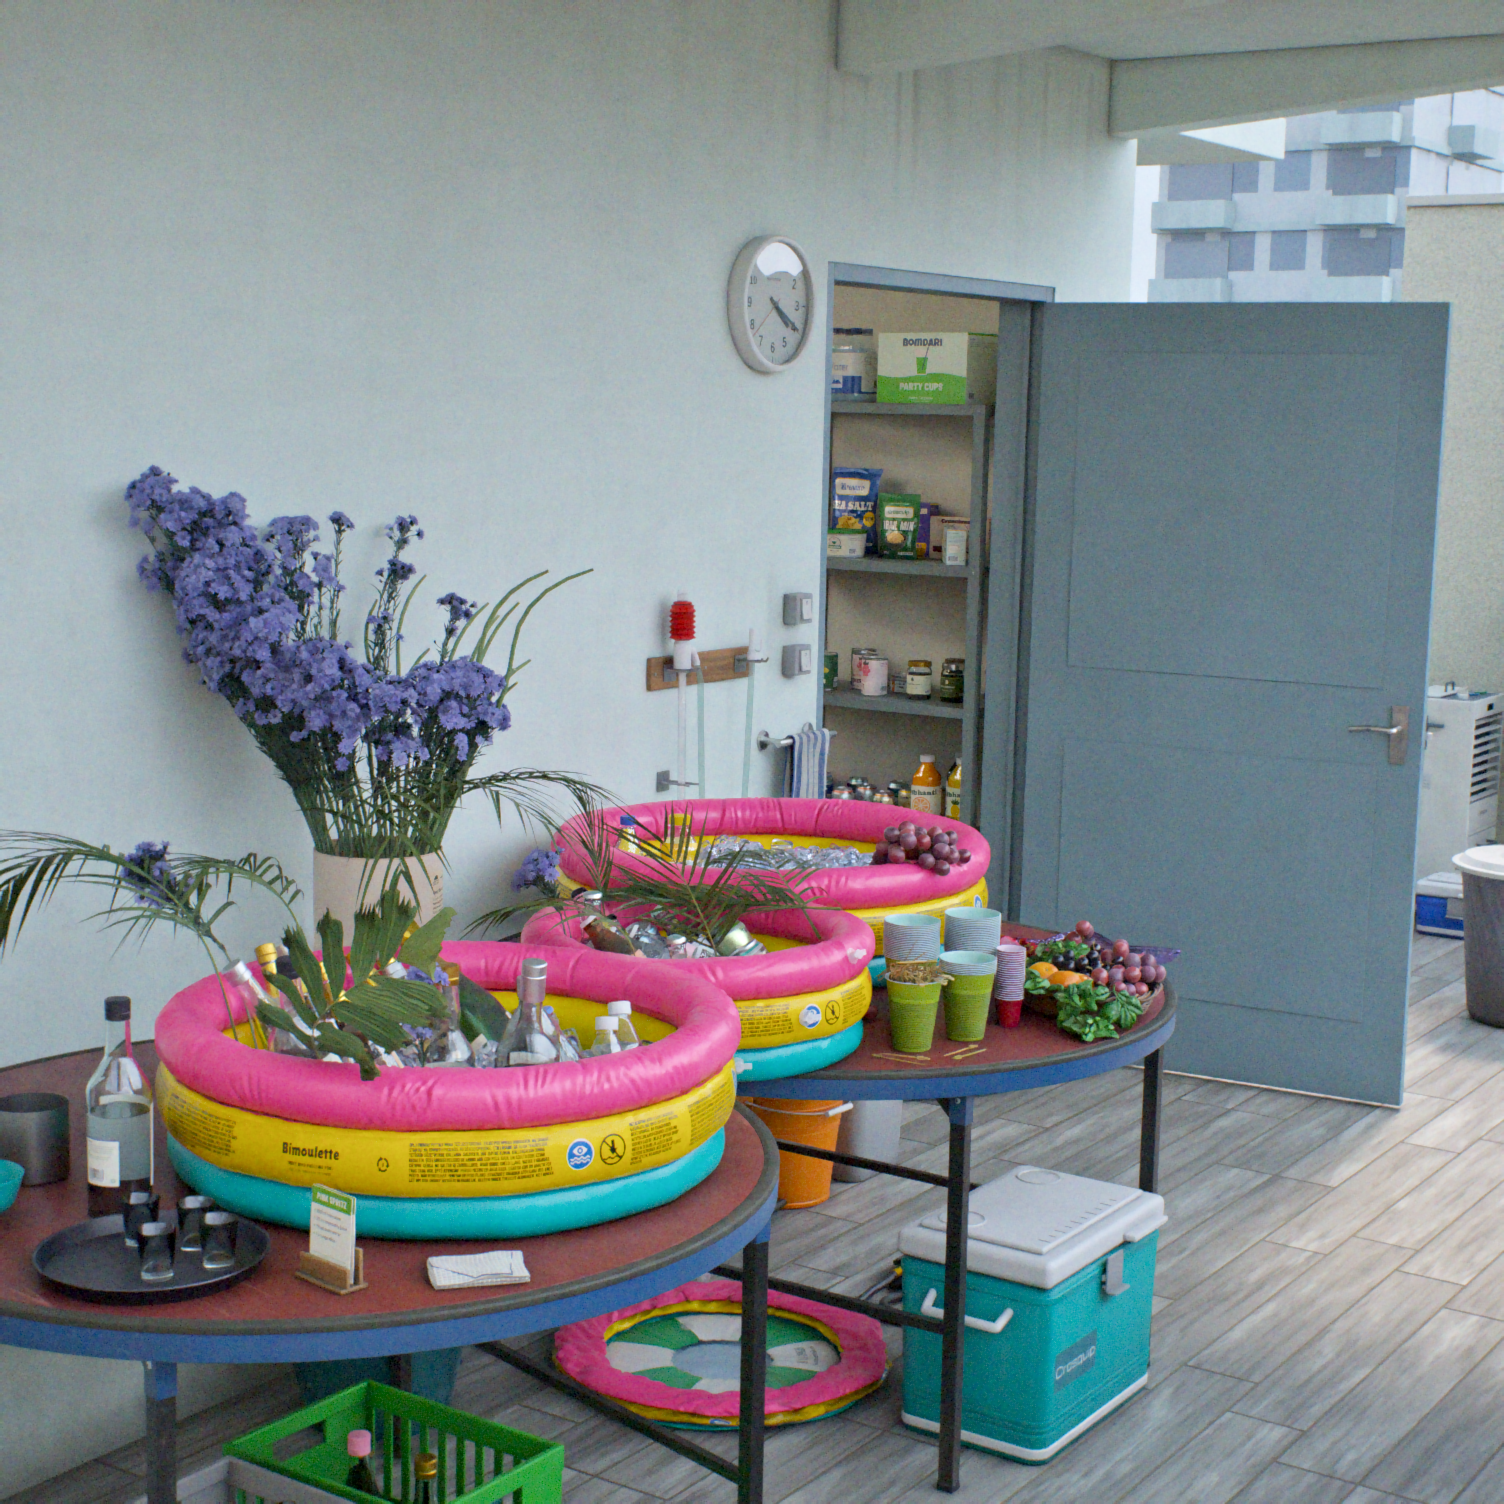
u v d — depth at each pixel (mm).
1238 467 6279
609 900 4098
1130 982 4175
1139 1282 4367
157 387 3955
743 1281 3371
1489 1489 4077
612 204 4903
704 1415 4221
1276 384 6207
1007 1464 4126
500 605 3916
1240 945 6429
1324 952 6323
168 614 4023
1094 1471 4107
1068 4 5199
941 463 7163
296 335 4204
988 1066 3874
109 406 3877
